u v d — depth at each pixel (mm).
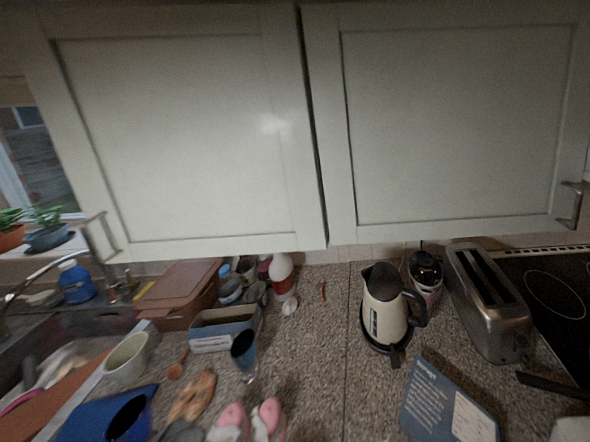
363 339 566
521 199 428
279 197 396
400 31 346
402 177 406
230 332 543
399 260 810
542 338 556
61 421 444
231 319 604
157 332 603
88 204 376
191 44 331
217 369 518
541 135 398
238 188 389
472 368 501
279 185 391
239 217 402
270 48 330
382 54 353
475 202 426
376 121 379
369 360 523
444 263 700
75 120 343
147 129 358
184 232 405
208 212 397
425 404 424
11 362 581
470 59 361
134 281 768
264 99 354
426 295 646
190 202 391
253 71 343
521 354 497
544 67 369
